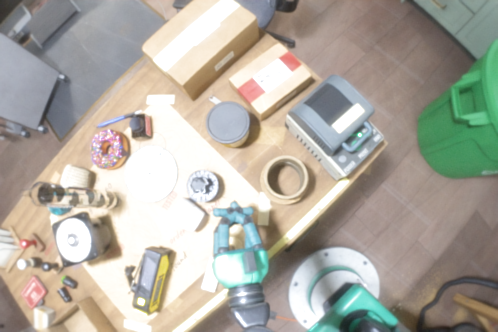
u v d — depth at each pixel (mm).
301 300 1373
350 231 1447
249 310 403
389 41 1580
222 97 717
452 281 1276
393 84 1538
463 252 1347
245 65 724
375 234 1429
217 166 692
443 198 1411
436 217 1400
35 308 647
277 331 1404
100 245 622
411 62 1546
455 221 1381
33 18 1788
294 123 599
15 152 1742
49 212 723
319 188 660
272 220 660
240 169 686
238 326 1429
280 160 603
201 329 1445
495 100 776
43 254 707
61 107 1745
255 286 430
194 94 696
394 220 1428
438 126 1219
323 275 1311
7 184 1713
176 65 630
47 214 723
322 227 1467
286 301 1426
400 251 1398
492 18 1097
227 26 632
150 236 683
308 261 1401
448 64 1518
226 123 619
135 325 652
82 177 666
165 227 683
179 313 648
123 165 718
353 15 1630
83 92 1741
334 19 1638
